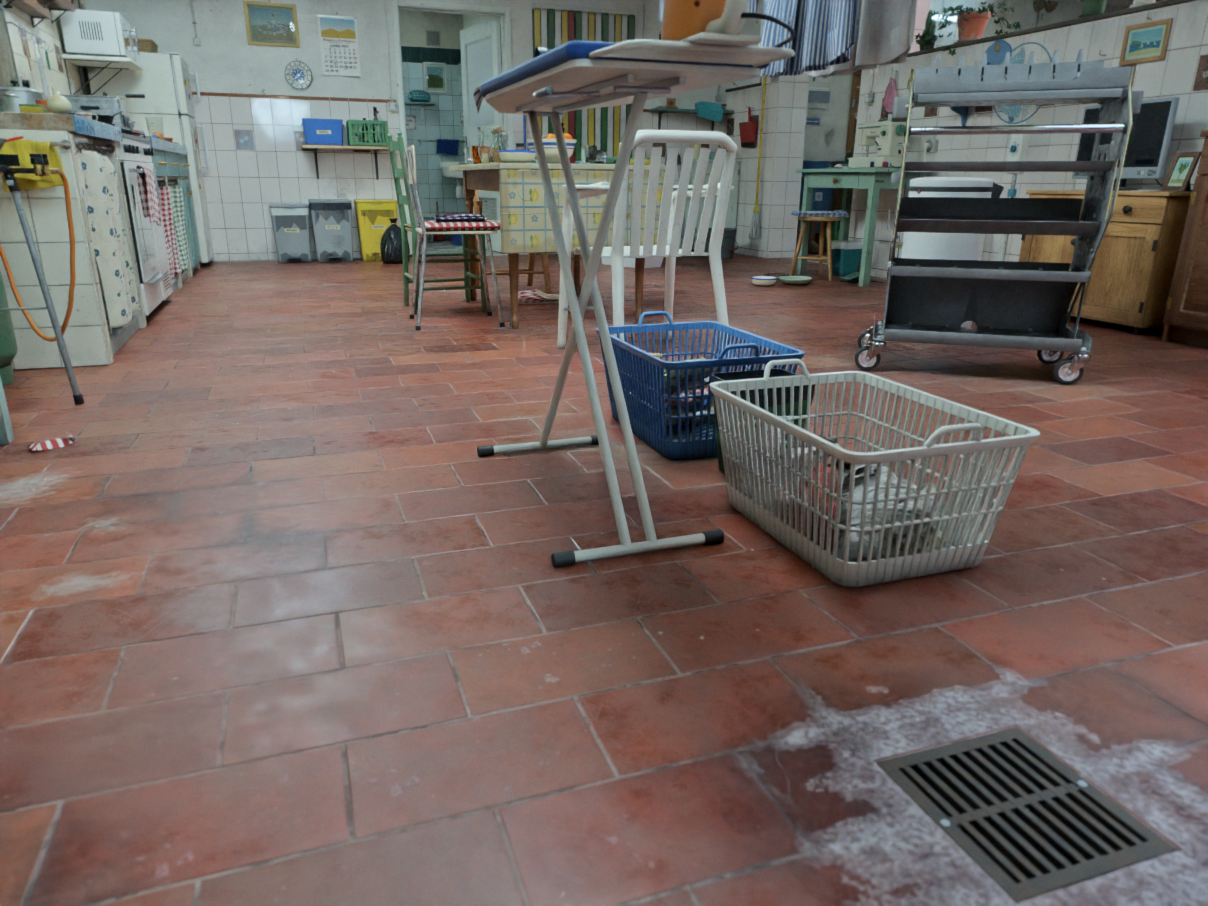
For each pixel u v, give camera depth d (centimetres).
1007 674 122.9
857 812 95.7
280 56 671.5
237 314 434.1
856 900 84.1
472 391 282.2
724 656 126.6
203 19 647.5
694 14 112.8
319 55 680.2
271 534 168.6
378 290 530.3
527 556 159.4
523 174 367.7
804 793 98.6
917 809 96.1
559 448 223.3
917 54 557.8
